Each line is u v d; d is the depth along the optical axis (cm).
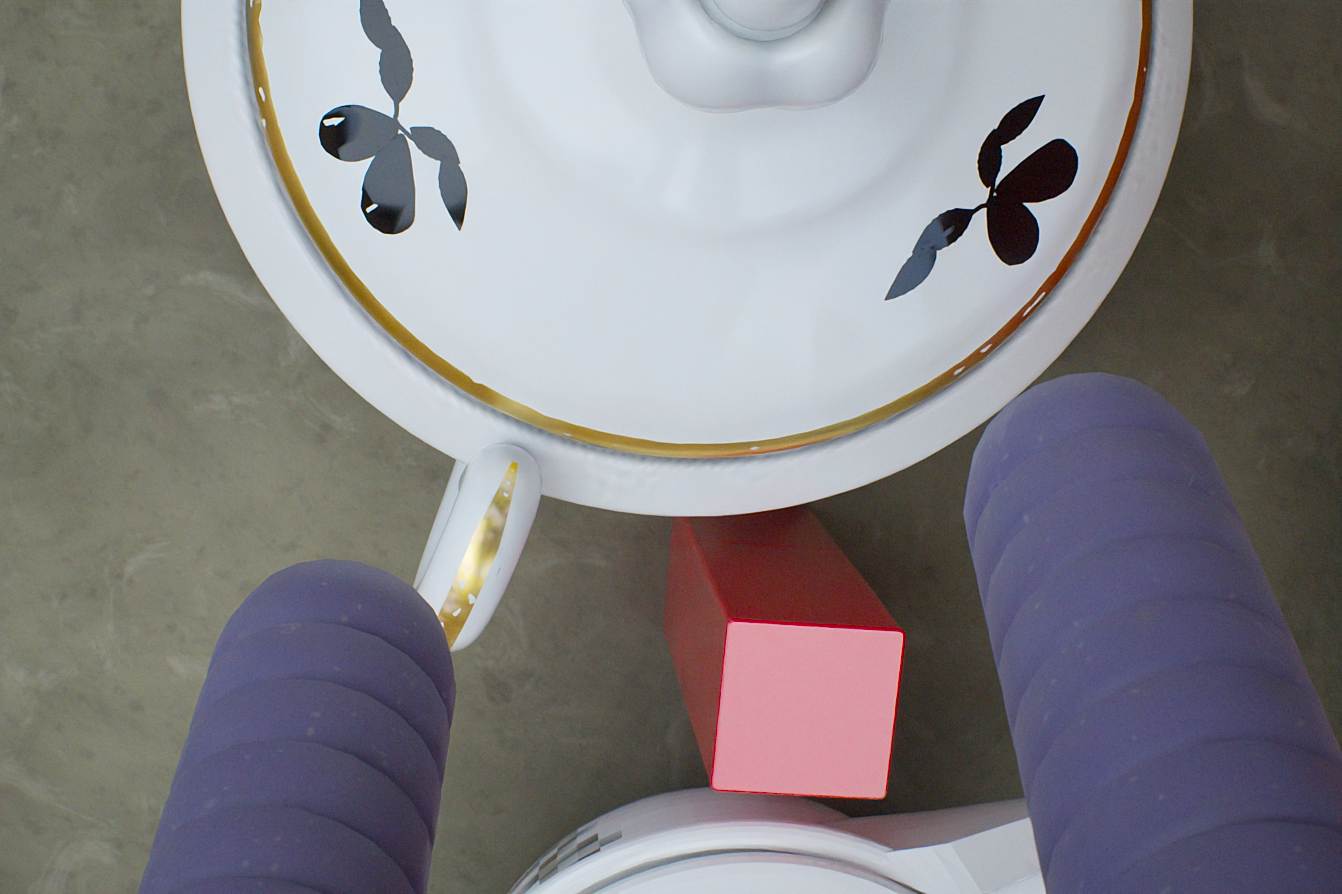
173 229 29.4
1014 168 20.0
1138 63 20.7
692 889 25.5
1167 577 10.3
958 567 31.3
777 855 25.8
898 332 20.3
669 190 19.0
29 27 28.8
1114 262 22.0
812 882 25.7
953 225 20.0
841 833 26.1
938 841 26.3
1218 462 31.4
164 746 30.6
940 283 20.2
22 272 29.3
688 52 15.9
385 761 11.7
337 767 11.3
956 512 31.1
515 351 20.1
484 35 18.8
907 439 21.9
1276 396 31.3
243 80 20.4
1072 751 9.7
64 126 29.0
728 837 25.8
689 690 26.6
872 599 24.9
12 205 29.1
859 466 22.0
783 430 20.9
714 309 19.8
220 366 29.8
